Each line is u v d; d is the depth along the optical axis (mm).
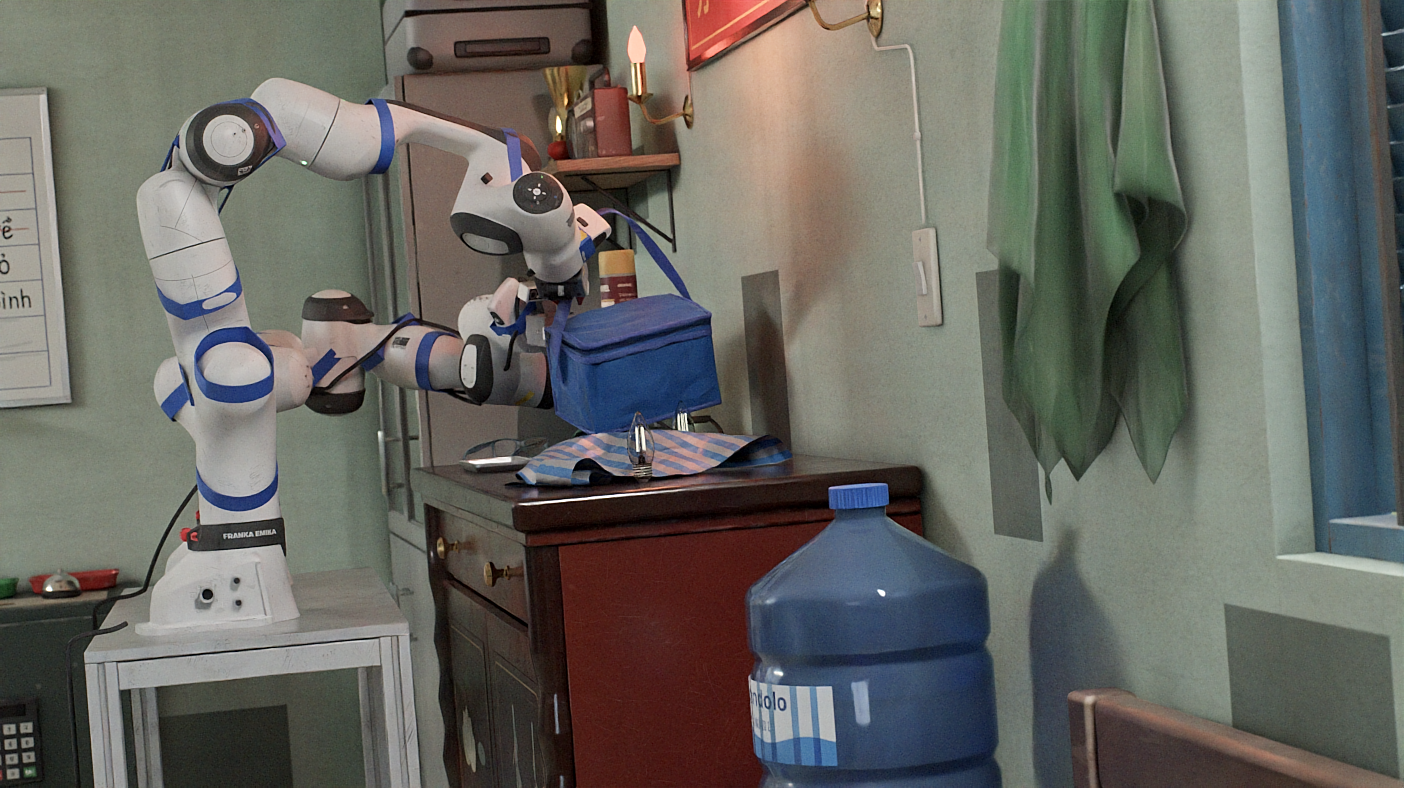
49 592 5384
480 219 3549
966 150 2858
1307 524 2144
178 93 5758
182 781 5763
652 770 3052
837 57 3354
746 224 3938
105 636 3414
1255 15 2133
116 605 3901
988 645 2918
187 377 3480
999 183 2291
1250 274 2144
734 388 4109
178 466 5759
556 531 3021
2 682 5220
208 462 3429
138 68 5739
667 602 3056
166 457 5754
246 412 3375
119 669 3237
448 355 4226
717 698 3069
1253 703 2206
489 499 3206
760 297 3884
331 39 5832
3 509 5677
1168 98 2286
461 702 4033
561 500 3009
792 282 3682
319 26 5826
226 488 3426
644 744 3050
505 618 3471
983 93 2786
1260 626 2179
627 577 3045
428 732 5275
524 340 3997
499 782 3622
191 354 3477
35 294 5679
